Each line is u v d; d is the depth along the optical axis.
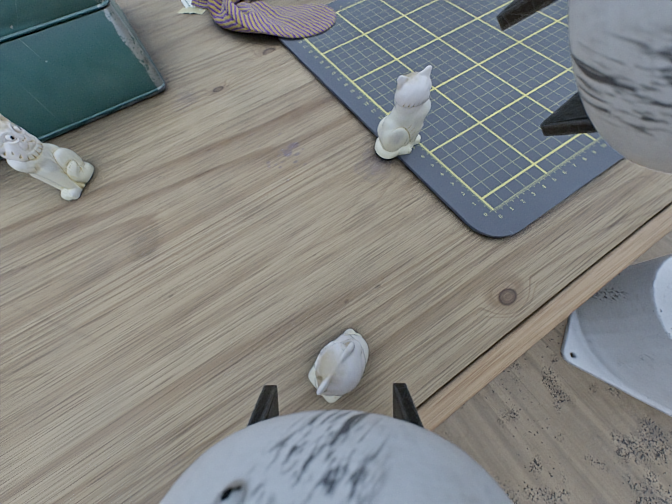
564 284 0.145
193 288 0.157
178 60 0.254
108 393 0.136
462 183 0.172
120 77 0.210
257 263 0.161
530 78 0.209
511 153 0.180
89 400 0.136
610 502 0.206
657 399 0.219
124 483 0.121
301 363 0.137
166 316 0.151
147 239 0.173
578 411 0.230
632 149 0.055
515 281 0.148
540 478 0.213
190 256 0.166
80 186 0.192
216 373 0.137
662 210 0.162
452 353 0.134
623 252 0.151
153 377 0.138
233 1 0.268
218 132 0.211
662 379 0.198
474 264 0.153
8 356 0.147
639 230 0.157
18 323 0.155
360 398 0.129
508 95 0.203
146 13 0.293
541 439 0.223
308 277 0.156
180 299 0.155
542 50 0.222
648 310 0.196
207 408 0.131
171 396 0.134
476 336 0.137
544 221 0.162
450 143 0.187
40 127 0.207
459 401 0.126
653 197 0.164
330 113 0.212
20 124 0.199
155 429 0.129
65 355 0.146
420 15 0.254
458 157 0.181
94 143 0.213
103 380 0.139
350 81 0.221
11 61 0.174
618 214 0.161
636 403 0.230
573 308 0.140
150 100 0.232
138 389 0.136
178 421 0.129
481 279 0.149
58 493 0.121
